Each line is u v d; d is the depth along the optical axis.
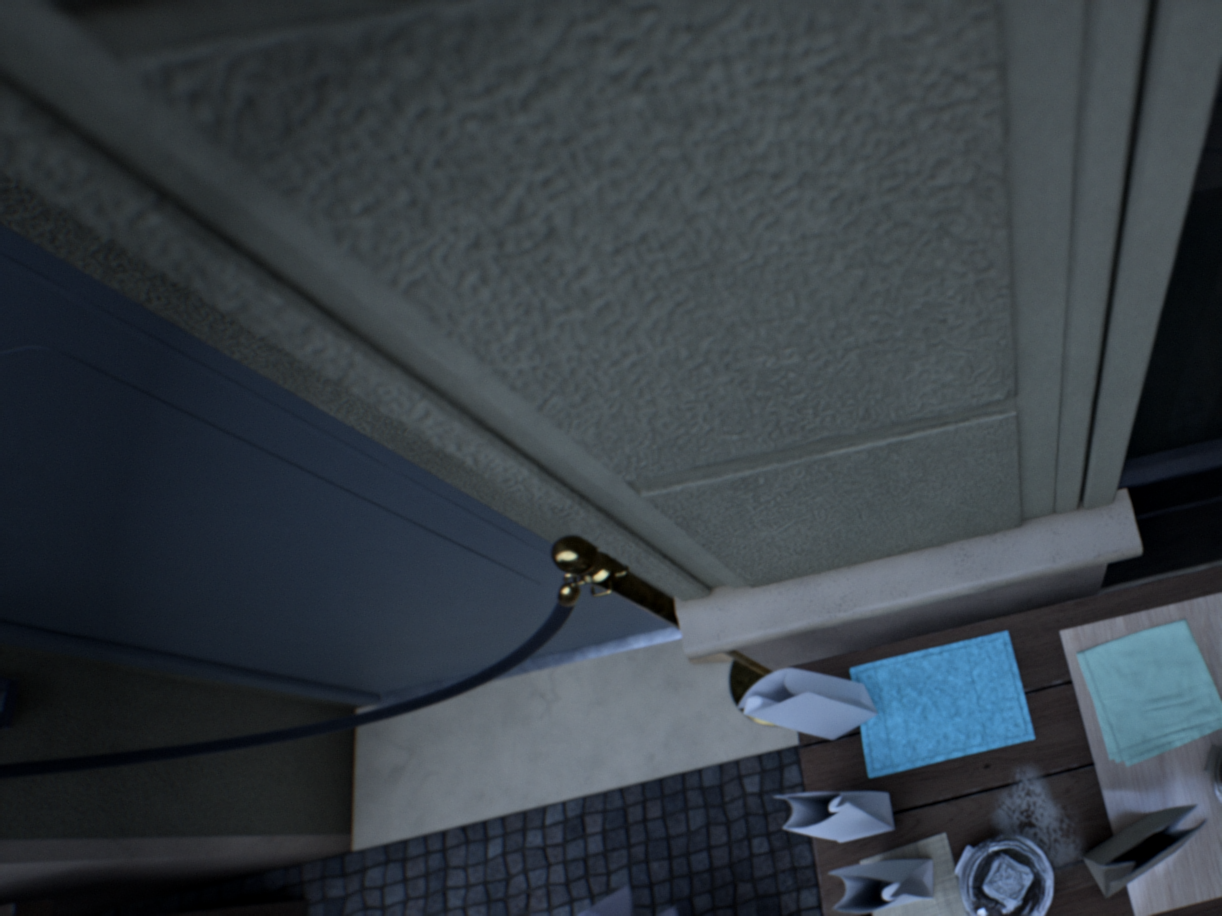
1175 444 1.831
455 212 0.369
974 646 0.987
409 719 1.920
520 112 0.332
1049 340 0.595
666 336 0.482
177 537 1.127
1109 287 0.569
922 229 0.448
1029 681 0.976
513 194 0.367
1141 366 0.651
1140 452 1.826
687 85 0.338
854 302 0.493
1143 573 1.946
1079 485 0.864
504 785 1.865
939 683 0.973
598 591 1.658
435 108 0.322
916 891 0.809
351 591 1.400
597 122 0.344
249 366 0.840
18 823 1.240
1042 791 0.933
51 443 0.901
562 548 1.032
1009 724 0.955
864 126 0.377
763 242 0.430
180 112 0.302
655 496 0.661
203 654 1.501
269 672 1.650
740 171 0.384
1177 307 1.950
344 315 0.425
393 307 0.417
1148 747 0.942
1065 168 0.440
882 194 0.418
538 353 0.469
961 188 0.427
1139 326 0.595
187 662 1.491
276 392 0.884
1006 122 0.402
